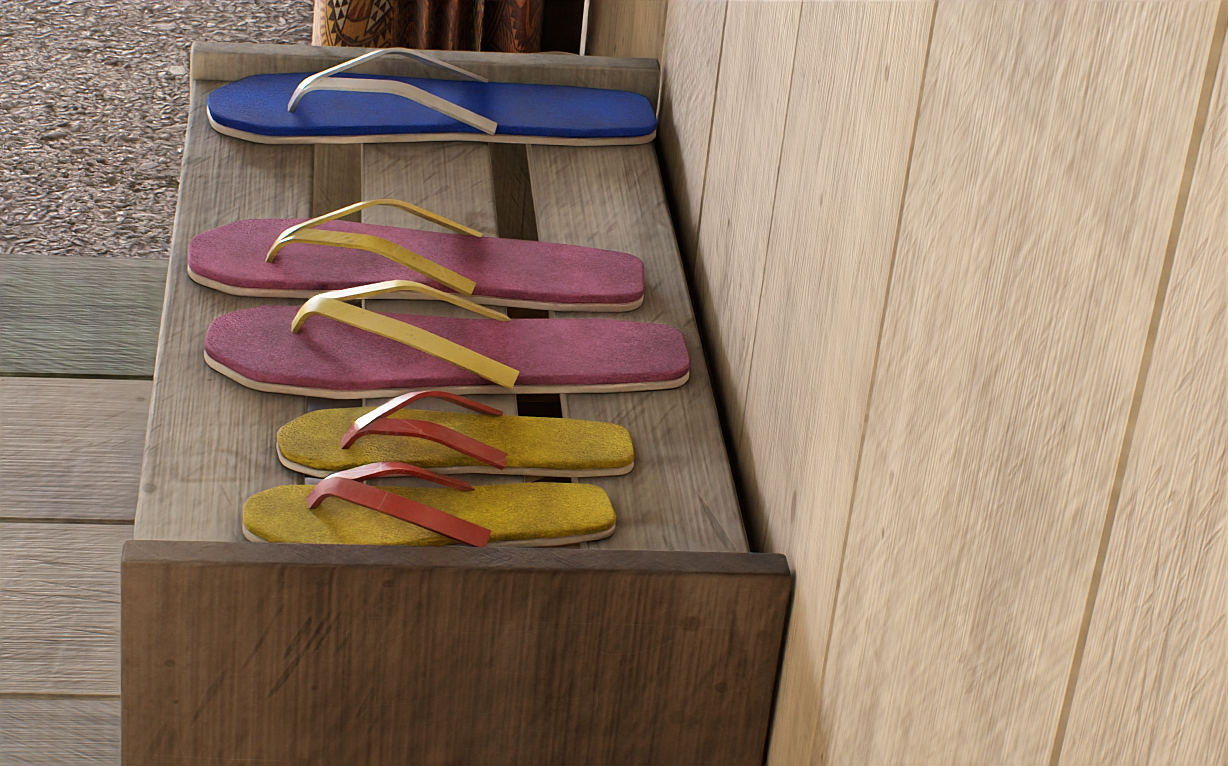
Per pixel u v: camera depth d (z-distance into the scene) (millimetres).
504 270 1666
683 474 1492
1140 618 823
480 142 1864
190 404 1520
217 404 1522
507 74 1943
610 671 1396
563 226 1756
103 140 2978
